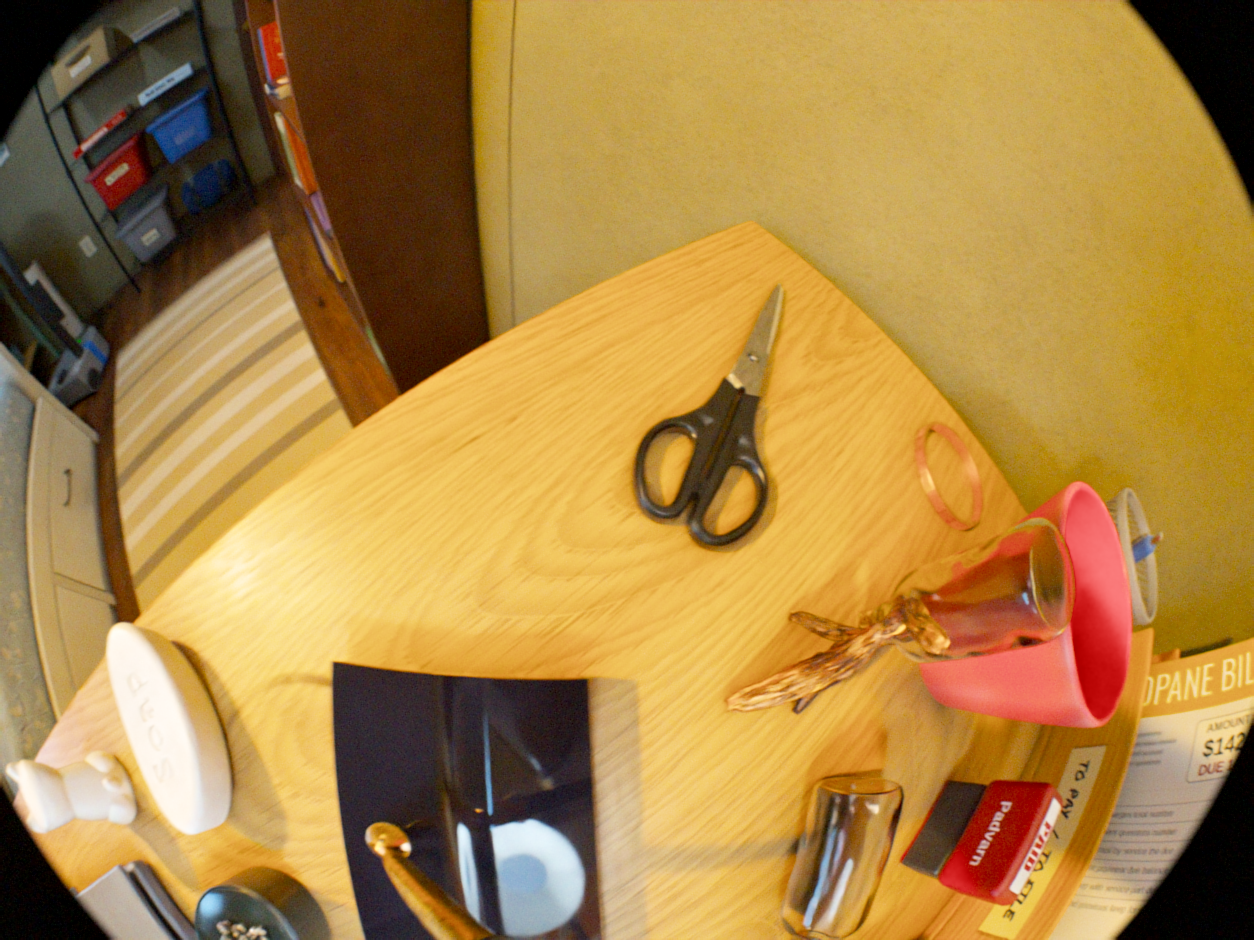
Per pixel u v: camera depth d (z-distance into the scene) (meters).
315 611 0.136
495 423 0.182
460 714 0.117
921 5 0.093
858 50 0.147
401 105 0.389
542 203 0.504
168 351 0.931
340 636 0.135
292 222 1.259
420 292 0.703
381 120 0.388
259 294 1.077
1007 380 0.206
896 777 0.135
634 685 0.146
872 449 0.208
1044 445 0.198
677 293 0.232
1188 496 0.087
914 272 0.227
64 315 0.680
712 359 0.215
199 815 0.063
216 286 1.073
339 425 0.937
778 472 0.192
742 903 0.106
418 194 0.535
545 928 0.083
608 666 0.148
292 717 0.116
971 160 0.145
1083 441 0.167
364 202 0.477
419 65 0.352
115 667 0.075
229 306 1.042
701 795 0.129
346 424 0.941
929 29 0.103
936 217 0.189
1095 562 0.110
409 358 0.815
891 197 0.206
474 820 0.101
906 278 0.235
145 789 0.069
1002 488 0.218
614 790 0.127
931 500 0.200
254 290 1.082
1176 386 0.084
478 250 0.738
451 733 0.113
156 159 0.786
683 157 0.312
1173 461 0.097
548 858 0.097
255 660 0.121
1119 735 0.076
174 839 0.063
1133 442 0.128
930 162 0.168
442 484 0.167
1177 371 0.080
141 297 1.013
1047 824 0.061
